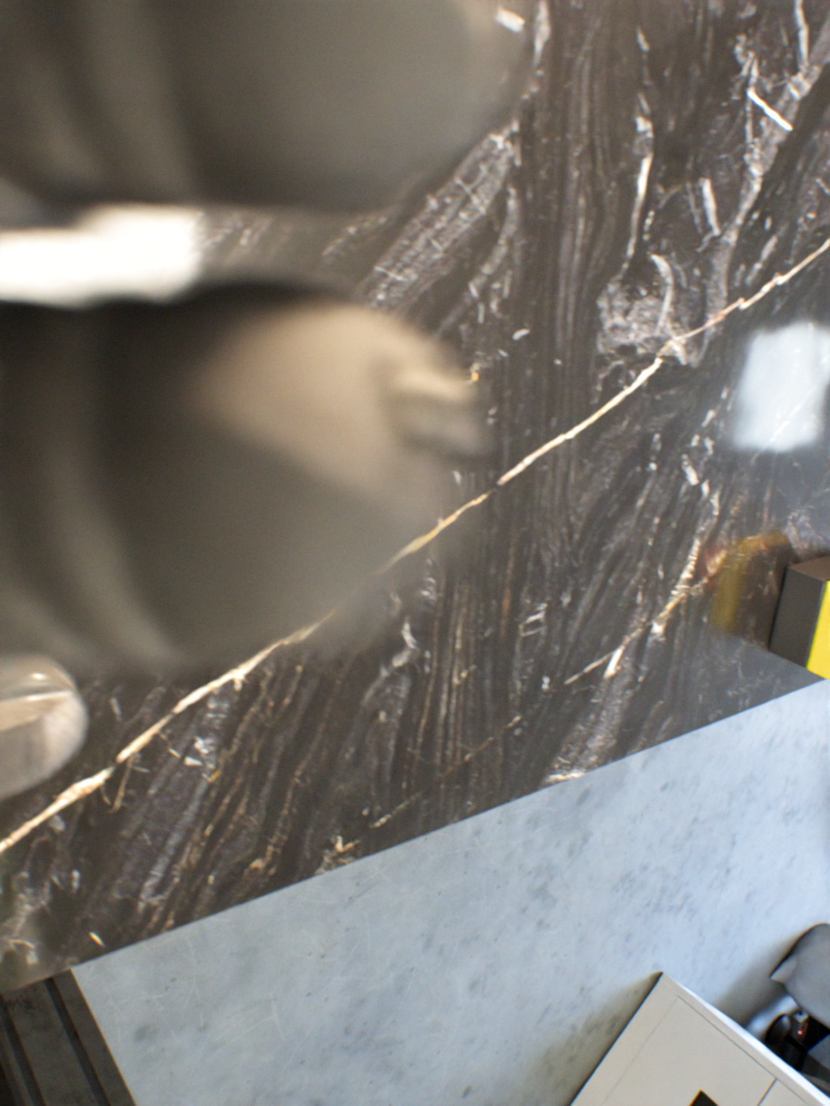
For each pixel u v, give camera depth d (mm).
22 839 377
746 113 489
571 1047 2303
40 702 203
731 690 671
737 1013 2861
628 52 430
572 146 428
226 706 416
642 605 574
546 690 545
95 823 395
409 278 400
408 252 395
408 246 394
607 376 491
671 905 2367
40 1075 764
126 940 424
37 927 394
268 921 1548
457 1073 2037
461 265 414
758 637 669
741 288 533
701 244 501
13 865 378
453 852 1776
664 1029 2364
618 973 2320
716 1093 2219
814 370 603
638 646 585
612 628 564
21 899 385
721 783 2312
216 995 1533
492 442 458
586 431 495
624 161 450
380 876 1676
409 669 475
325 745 458
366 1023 1790
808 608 651
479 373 439
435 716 497
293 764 449
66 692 208
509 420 460
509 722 535
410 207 389
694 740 2168
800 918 2909
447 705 500
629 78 435
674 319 508
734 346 546
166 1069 1520
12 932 388
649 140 455
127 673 381
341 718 458
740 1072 2217
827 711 2537
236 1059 1610
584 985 2239
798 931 2935
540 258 439
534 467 481
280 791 450
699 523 582
